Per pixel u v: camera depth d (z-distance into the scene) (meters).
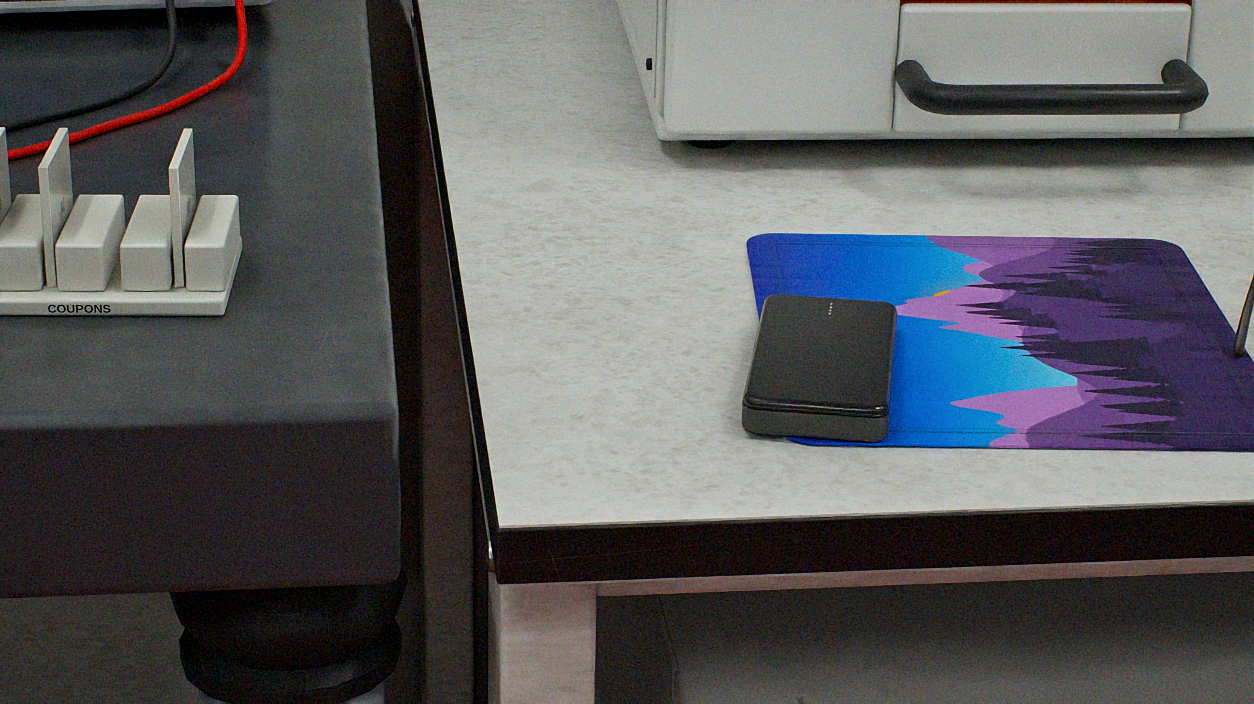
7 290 0.776
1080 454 0.769
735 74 0.994
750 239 0.935
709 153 1.033
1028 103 0.965
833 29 0.990
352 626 0.776
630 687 0.965
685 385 0.811
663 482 0.744
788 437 0.772
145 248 0.773
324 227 0.854
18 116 0.960
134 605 1.551
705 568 0.728
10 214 0.795
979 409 0.795
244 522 0.726
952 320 0.864
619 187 0.991
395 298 1.492
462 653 1.496
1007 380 0.817
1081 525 0.738
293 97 0.991
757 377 0.783
